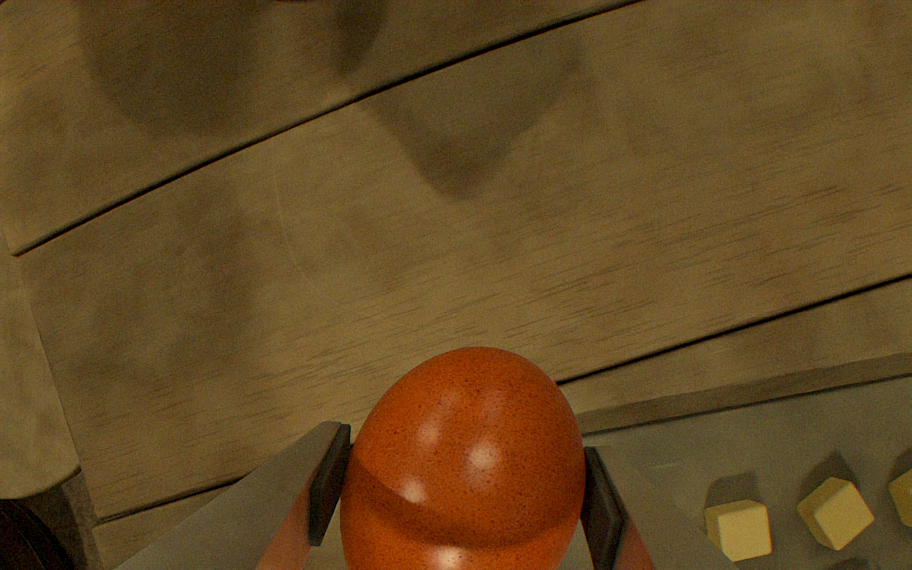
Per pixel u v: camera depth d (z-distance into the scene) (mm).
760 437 244
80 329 387
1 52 382
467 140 293
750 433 246
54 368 396
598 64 261
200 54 337
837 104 217
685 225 259
